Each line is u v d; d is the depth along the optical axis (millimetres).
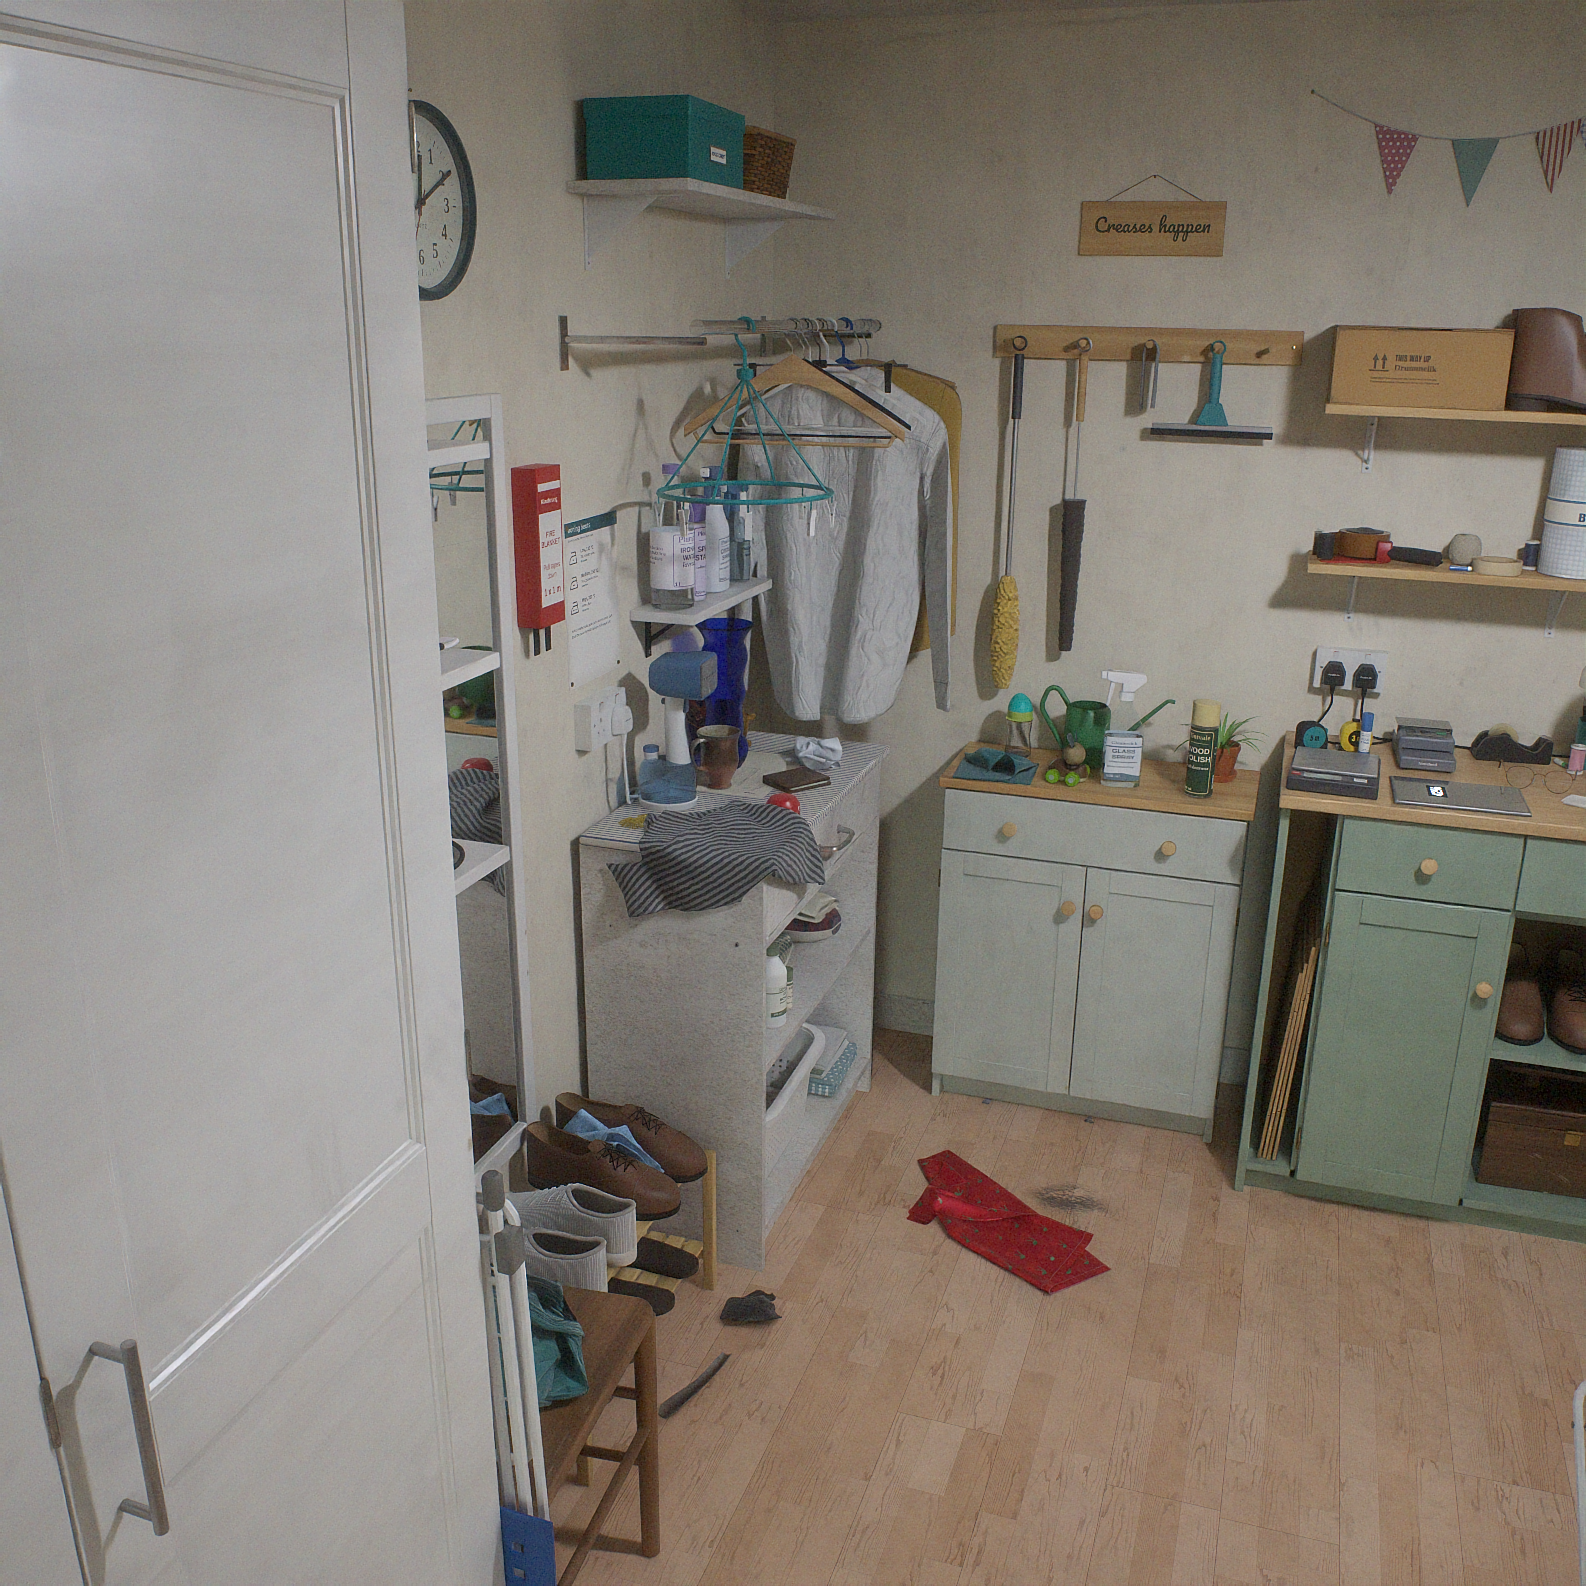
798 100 3241
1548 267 2866
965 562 3424
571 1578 1844
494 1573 1505
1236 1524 2249
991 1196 3101
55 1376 891
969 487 3371
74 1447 912
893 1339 2665
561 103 2373
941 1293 2793
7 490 791
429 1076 1280
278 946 1072
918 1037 3790
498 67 2183
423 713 1209
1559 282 2867
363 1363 1240
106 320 850
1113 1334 2682
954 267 3239
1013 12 3047
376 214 1071
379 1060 1216
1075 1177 3177
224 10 899
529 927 2595
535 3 2259
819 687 3320
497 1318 1863
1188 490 3216
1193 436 3133
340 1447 1219
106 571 874
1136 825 3135
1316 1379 2565
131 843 919
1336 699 3242
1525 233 2862
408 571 1165
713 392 3117
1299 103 2925
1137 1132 3355
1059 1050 3341
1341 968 2893
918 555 3177
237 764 1007
